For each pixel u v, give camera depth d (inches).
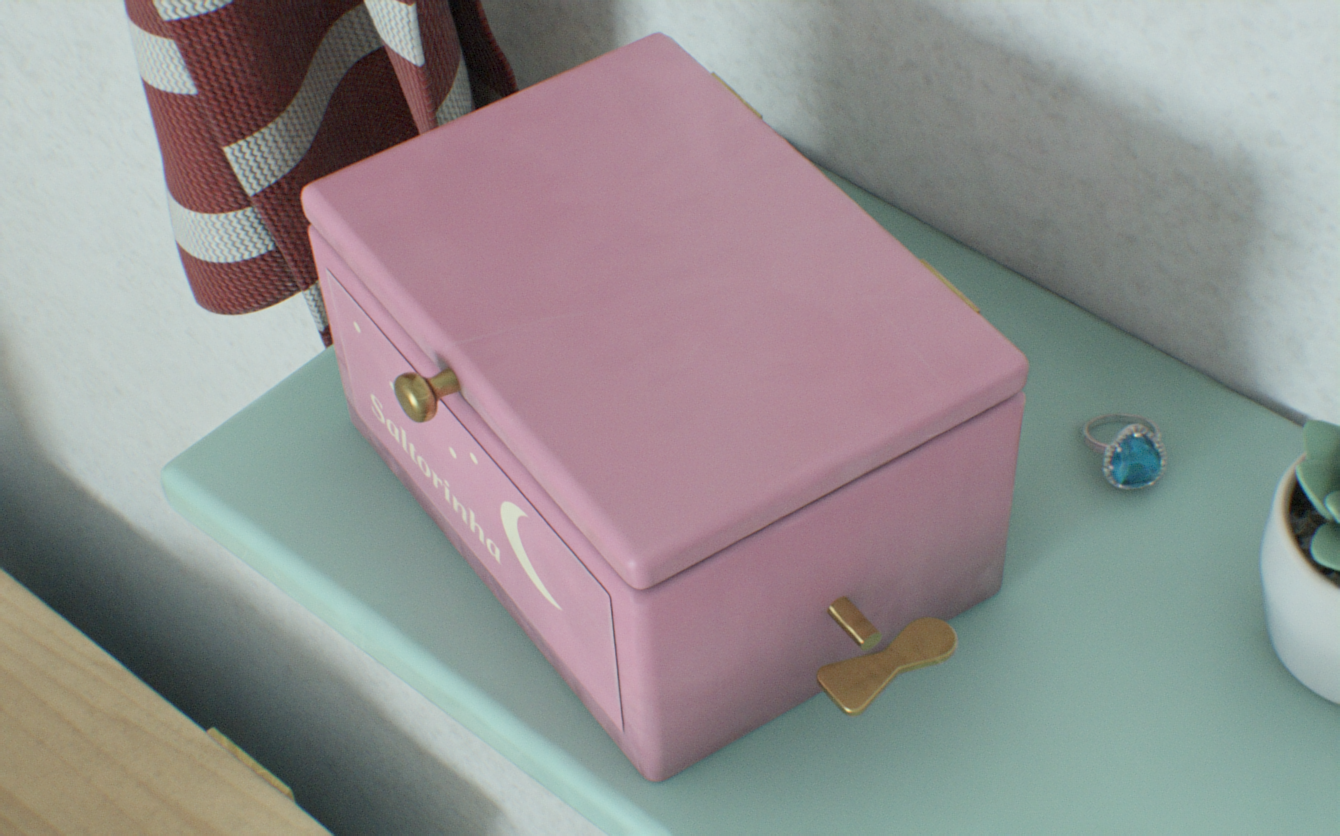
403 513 23.29
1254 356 23.73
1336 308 22.51
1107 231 24.06
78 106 40.32
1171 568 22.52
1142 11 21.80
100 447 51.44
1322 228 21.98
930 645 20.35
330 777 55.28
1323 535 20.20
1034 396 24.01
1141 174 23.18
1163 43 21.87
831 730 21.44
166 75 26.98
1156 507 23.01
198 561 51.80
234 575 50.70
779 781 21.11
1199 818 20.72
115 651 61.39
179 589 54.09
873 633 20.39
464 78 28.13
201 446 23.97
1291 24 20.69
